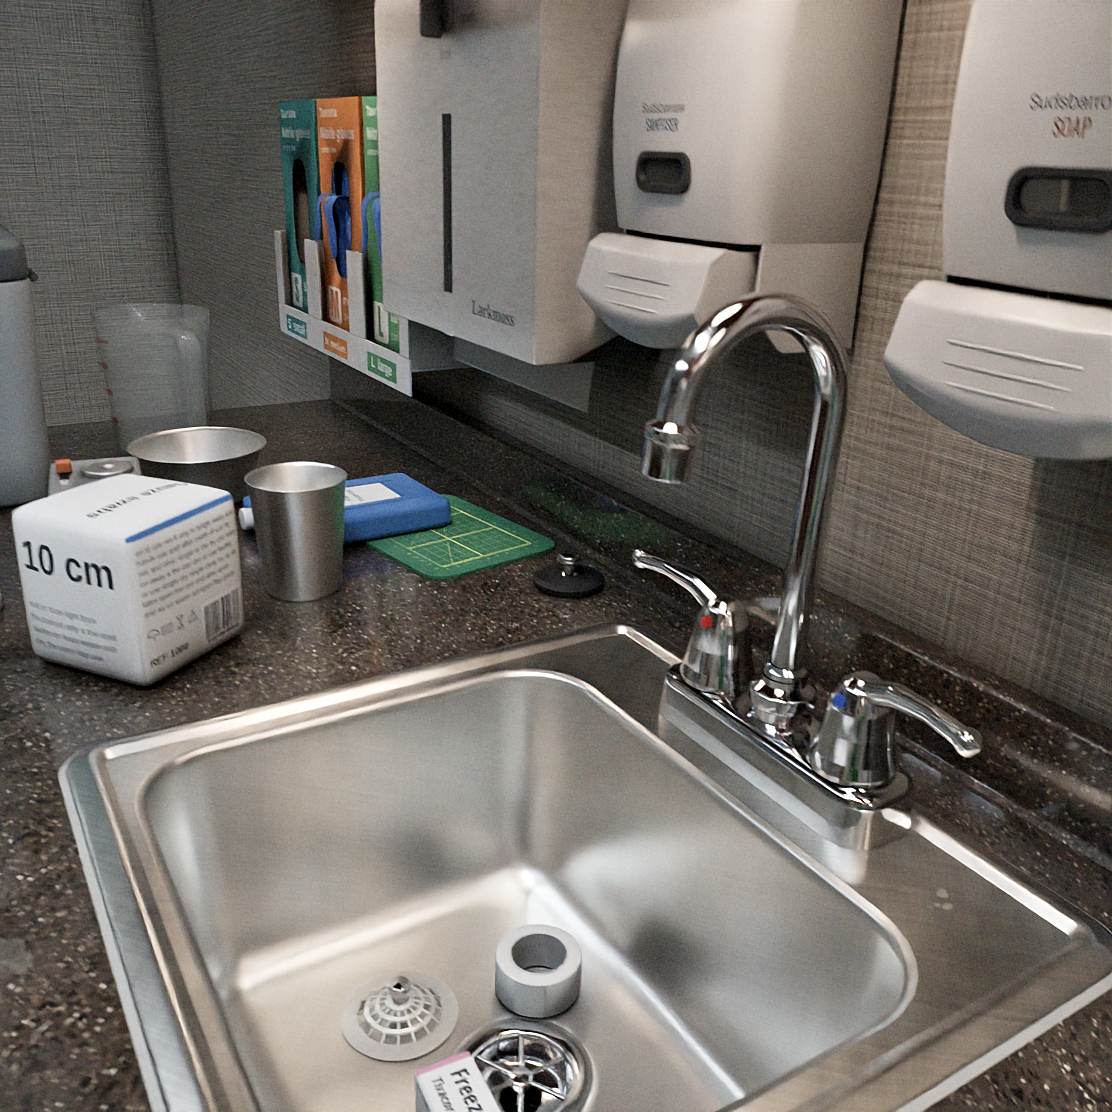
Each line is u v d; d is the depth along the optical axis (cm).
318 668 67.0
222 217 175.4
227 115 162.9
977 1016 40.4
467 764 66.8
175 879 56.0
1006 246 40.8
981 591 56.8
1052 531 52.4
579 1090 54.8
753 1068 53.8
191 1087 36.3
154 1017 39.3
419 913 66.3
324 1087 54.3
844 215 57.1
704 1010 57.0
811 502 51.9
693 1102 54.1
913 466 59.3
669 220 58.3
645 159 58.9
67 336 205.3
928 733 59.1
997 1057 39.3
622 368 82.4
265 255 158.1
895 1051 39.0
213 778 57.9
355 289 105.3
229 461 92.5
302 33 129.3
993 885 48.5
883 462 61.1
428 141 79.4
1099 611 50.9
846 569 65.2
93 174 198.2
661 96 56.5
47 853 48.8
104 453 110.3
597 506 85.3
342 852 63.4
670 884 59.1
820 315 47.5
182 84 183.4
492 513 95.5
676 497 79.2
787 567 53.8
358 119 100.5
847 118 54.6
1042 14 37.8
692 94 54.6
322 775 61.5
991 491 55.1
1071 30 36.8
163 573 62.1
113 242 204.0
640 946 61.8
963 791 56.2
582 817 66.6
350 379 129.8
